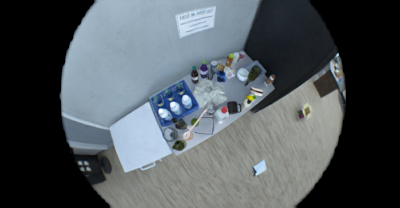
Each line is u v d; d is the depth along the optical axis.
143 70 0.736
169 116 0.819
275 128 1.709
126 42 0.459
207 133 0.856
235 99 0.967
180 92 0.845
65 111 0.320
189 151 1.590
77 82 0.342
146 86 0.912
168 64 0.854
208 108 0.811
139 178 1.328
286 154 1.489
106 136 1.247
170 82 1.093
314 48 0.411
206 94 0.905
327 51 0.305
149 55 0.658
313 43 0.399
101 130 1.034
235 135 1.689
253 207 1.091
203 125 0.881
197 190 1.319
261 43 0.915
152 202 1.138
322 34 0.281
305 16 0.331
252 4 0.637
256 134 1.684
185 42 0.749
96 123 0.764
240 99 0.968
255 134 1.685
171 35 0.623
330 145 1.317
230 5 0.592
